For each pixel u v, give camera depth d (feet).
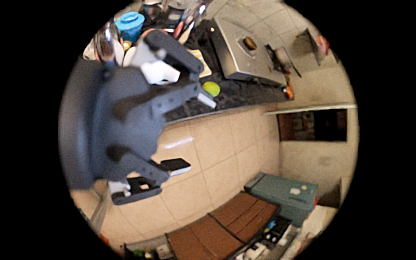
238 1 0.763
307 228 2.153
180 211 3.769
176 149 3.823
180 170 0.392
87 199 1.594
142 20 0.514
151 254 2.066
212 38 1.234
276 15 0.925
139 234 2.582
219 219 3.845
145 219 2.915
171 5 0.607
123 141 0.173
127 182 0.236
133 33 0.590
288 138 10.276
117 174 0.175
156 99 0.187
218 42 1.185
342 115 3.980
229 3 0.838
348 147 2.684
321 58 1.619
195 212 4.142
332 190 3.690
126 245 1.888
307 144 6.149
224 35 1.063
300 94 5.773
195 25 0.706
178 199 3.769
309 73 4.469
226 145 5.050
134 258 1.508
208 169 4.528
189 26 0.698
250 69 1.289
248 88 1.742
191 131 4.140
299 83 5.520
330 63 2.213
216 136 4.749
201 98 0.327
